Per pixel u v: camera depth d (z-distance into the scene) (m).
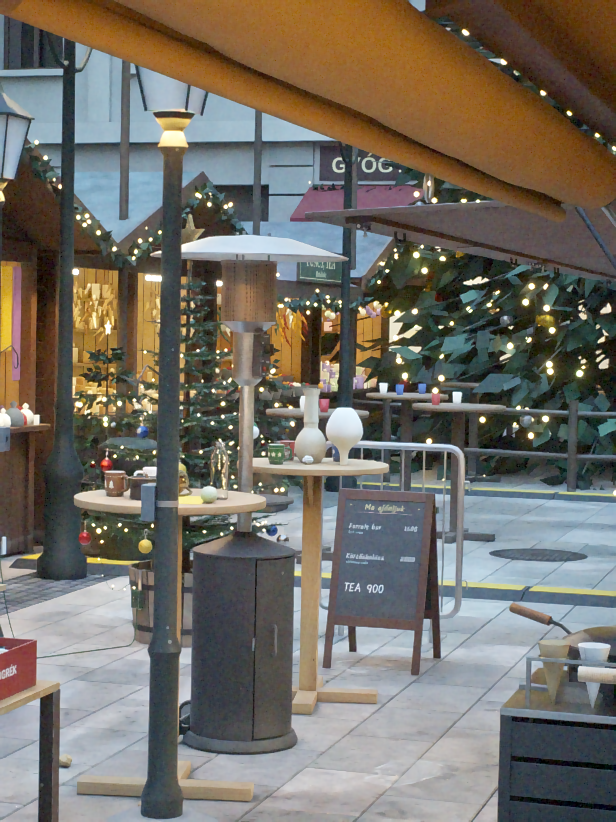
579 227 5.241
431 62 1.623
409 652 9.553
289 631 7.344
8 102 8.725
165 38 1.241
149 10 1.132
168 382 5.865
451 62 1.702
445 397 16.529
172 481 5.884
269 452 8.119
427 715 8.016
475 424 20.136
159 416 5.883
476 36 1.776
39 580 11.920
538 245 6.098
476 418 20.130
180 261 5.870
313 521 8.221
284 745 7.301
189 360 9.552
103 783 6.552
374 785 6.781
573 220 4.937
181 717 7.550
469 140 1.909
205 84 1.336
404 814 6.387
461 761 7.186
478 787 6.781
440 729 7.743
